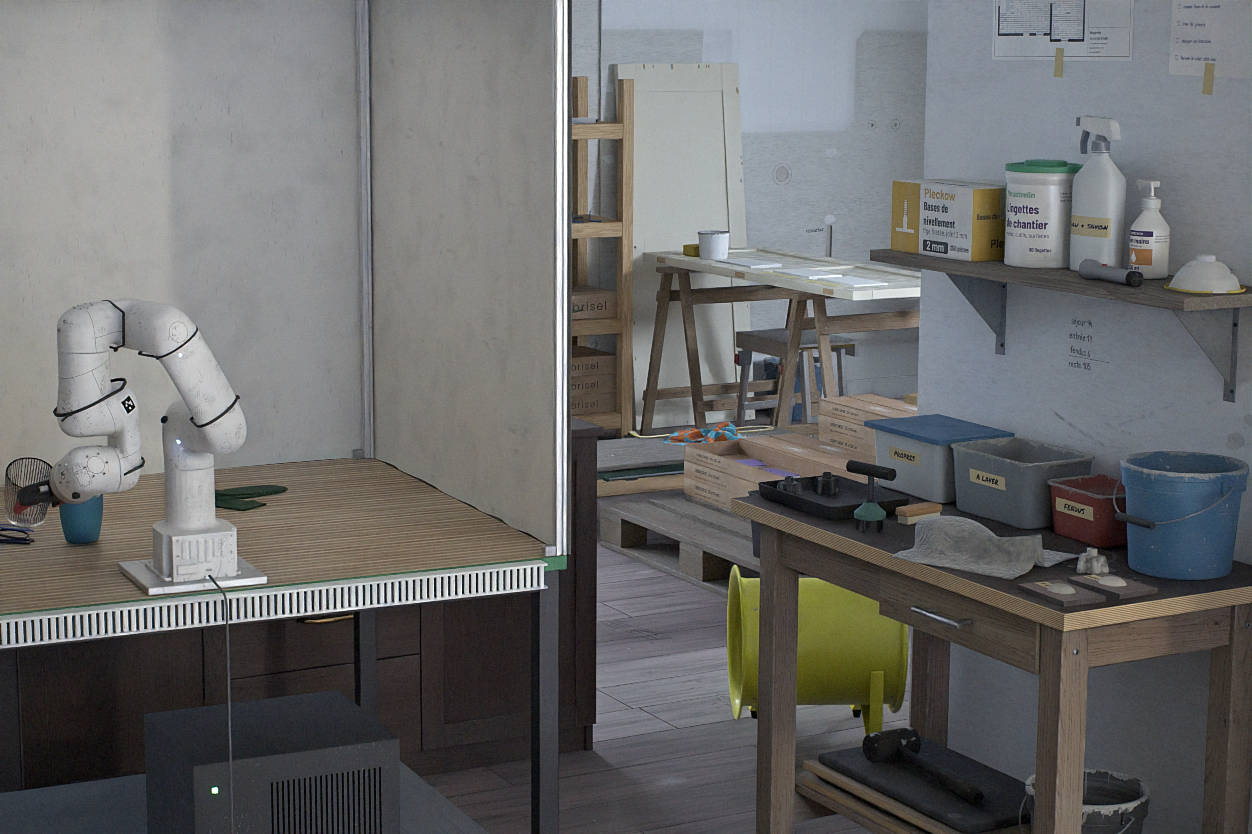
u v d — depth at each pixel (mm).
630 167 9529
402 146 4598
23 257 4515
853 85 10516
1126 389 4408
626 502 7813
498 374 4248
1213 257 4029
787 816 4732
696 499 7879
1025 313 4656
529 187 4059
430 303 4530
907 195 4633
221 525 3810
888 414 7849
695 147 10087
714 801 5275
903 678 5592
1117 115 4370
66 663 4953
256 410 4764
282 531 4173
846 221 10611
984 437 4630
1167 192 4267
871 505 4362
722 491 7732
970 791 4402
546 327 4027
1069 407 4559
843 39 10452
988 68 4698
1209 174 4167
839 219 10591
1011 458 4637
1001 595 3921
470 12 4245
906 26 10606
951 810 4366
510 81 4090
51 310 4552
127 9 4523
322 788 4118
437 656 5371
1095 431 4496
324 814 4127
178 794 4109
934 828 4335
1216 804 4114
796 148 10421
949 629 4116
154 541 3790
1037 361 4634
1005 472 4416
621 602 7061
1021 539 4057
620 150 9521
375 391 4838
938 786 4502
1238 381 4144
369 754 4147
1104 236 4255
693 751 5633
